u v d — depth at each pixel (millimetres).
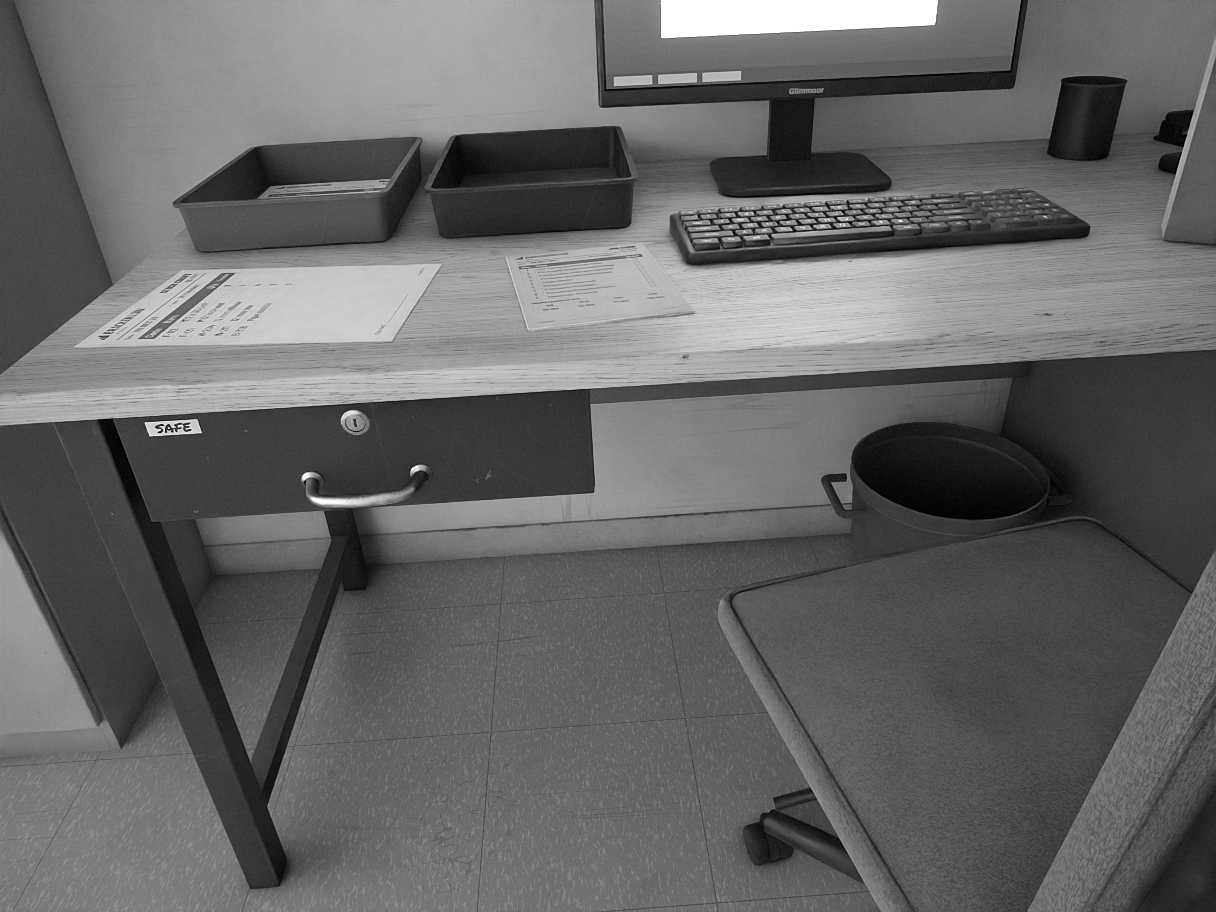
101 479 809
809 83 1126
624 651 1477
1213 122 853
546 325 789
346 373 726
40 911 1119
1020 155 1274
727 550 1704
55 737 1322
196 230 1018
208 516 820
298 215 1014
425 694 1413
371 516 1663
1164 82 1332
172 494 806
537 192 1014
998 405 1610
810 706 761
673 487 1665
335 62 1258
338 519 1562
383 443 790
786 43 1104
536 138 1285
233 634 1557
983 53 1108
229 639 1546
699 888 1107
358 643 1523
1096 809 420
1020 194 1014
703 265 919
